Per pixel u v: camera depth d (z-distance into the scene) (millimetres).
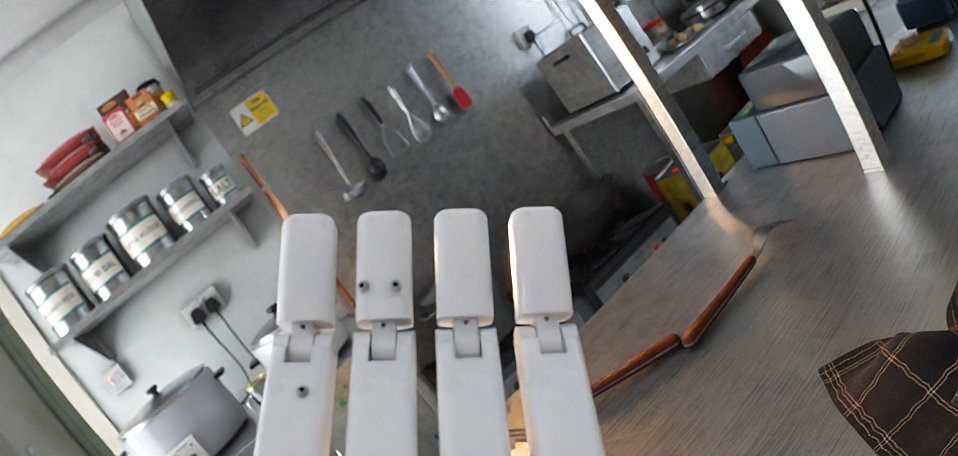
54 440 3002
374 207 2186
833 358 357
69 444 3155
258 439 113
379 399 121
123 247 1688
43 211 1531
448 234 144
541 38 2493
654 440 418
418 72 2274
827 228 491
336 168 2138
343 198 2144
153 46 1779
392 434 115
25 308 1690
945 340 267
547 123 2445
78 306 1601
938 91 531
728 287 505
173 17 1887
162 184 1899
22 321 1672
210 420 1473
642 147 2668
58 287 1570
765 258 527
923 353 276
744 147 708
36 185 1722
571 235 2017
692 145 721
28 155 1712
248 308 1996
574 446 114
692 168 737
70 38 1774
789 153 652
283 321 134
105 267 1636
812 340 388
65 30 1767
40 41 1730
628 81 2059
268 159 2046
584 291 1921
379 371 127
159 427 1386
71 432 3273
